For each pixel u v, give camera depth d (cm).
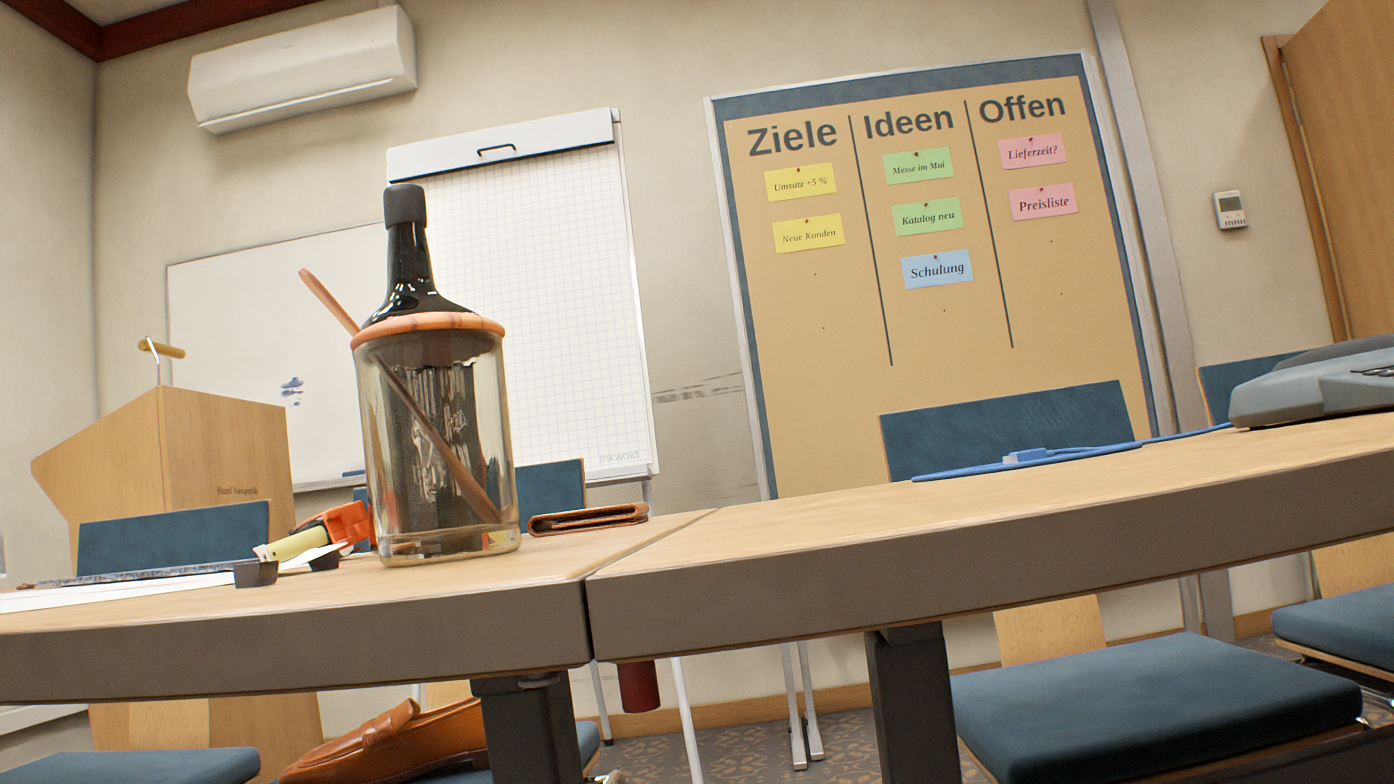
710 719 288.5
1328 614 110.2
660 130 310.7
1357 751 51.9
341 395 308.2
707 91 310.9
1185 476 24.1
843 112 270.8
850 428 261.2
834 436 261.3
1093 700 96.5
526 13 319.1
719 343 301.8
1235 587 280.8
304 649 23.4
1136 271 259.2
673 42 313.7
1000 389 259.1
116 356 318.2
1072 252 261.5
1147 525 22.1
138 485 181.4
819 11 311.1
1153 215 293.2
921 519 24.9
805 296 266.0
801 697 287.1
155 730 134.3
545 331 240.0
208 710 134.9
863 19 309.6
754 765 241.5
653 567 23.2
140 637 23.8
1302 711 80.6
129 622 24.0
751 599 22.7
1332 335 286.4
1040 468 57.8
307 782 98.0
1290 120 293.7
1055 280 261.0
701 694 290.7
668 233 306.8
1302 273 289.3
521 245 246.5
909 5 309.0
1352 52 252.4
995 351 260.3
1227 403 135.1
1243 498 22.0
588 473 222.7
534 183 250.7
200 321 315.2
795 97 272.4
